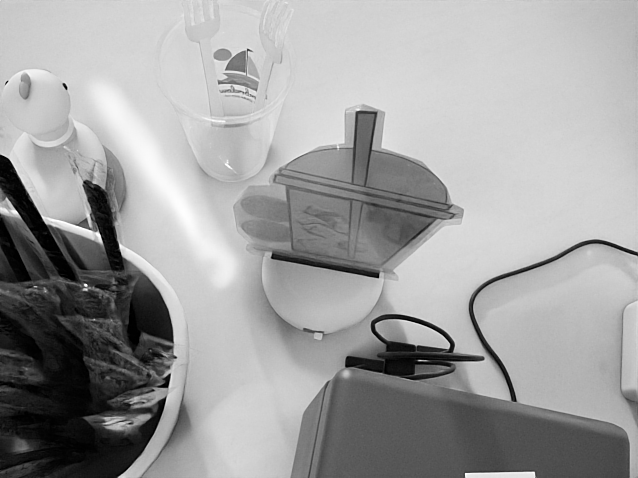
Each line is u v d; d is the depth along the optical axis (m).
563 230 0.533
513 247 0.523
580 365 0.493
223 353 0.469
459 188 0.537
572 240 0.531
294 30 0.578
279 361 0.471
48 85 0.408
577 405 0.481
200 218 0.505
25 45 0.545
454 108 0.566
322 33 0.580
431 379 0.477
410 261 0.509
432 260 0.512
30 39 0.547
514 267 0.517
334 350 0.478
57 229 0.338
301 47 0.573
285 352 0.474
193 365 0.464
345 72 0.568
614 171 0.559
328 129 0.545
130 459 0.434
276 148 0.534
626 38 0.614
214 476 0.438
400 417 0.263
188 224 0.502
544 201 0.541
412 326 0.490
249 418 0.454
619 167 0.561
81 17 0.561
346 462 0.255
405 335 0.487
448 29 0.596
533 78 0.586
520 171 0.549
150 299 0.371
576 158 0.560
